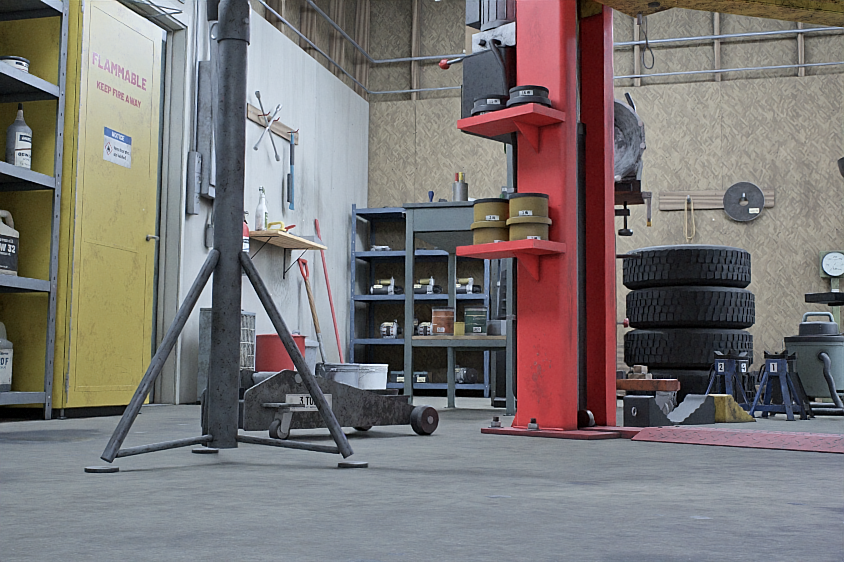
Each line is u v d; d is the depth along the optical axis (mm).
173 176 5579
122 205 4154
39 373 3808
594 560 1027
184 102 5611
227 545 1094
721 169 7935
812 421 4240
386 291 8124
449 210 4672
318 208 7564
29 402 3632
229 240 2085
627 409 3658
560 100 3165
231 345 2069
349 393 2901
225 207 2090
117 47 4137
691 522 1299
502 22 3401
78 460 2093
